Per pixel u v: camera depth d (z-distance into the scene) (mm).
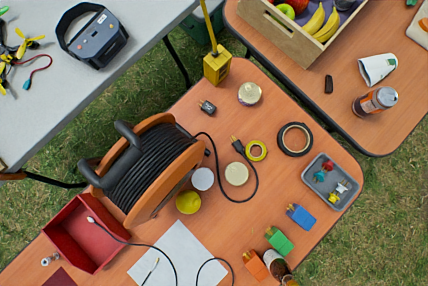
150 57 1534
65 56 749
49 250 665
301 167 707
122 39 721
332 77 748
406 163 1442
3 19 766
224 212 686
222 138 717
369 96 644
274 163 708
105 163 427
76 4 776
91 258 659
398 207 1415
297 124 701
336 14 732
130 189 440
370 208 1413
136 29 764
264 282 660
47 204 1395
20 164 723
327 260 1368
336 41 766
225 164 706
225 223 682
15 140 709
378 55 721
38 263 659
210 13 1268
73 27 764
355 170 707
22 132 712
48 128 715
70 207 638
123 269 660
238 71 747
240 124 723
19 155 702
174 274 659
